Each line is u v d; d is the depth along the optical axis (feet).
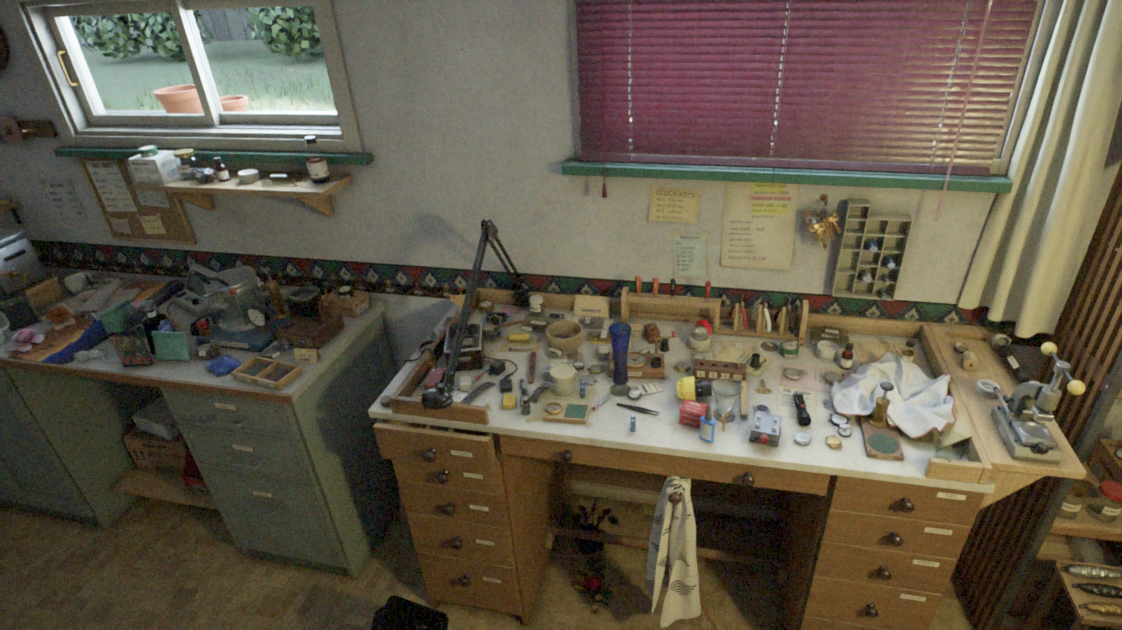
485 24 5.782
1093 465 6.053
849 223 5.985
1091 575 5.517
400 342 7.998
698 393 5.523
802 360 6.083
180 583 7.616
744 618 7.004
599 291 6.983
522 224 6.762
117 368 6.563
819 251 6.205
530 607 7.073
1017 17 4.747
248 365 6.448
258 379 6.167
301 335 6.667
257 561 7.875
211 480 7.100
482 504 5.993
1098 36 4.489
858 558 5.303
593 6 5.375
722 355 6.189
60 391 7.639
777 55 5.265
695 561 5.830
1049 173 5.160
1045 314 5.582
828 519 5.150
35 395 7.346
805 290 6.448
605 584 7.447
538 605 7.235
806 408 5.460
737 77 5.409
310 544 7.322
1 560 7.963
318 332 6.696
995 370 5.551
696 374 5.850
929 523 4.945
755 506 8.098
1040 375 5.878
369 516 7.837
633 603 7.217
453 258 7.175
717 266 6.524
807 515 5.920
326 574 7.683
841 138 5.488
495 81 6.034
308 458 6.567
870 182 5.527
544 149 6.279
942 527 4.938
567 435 5.271
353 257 7.473
